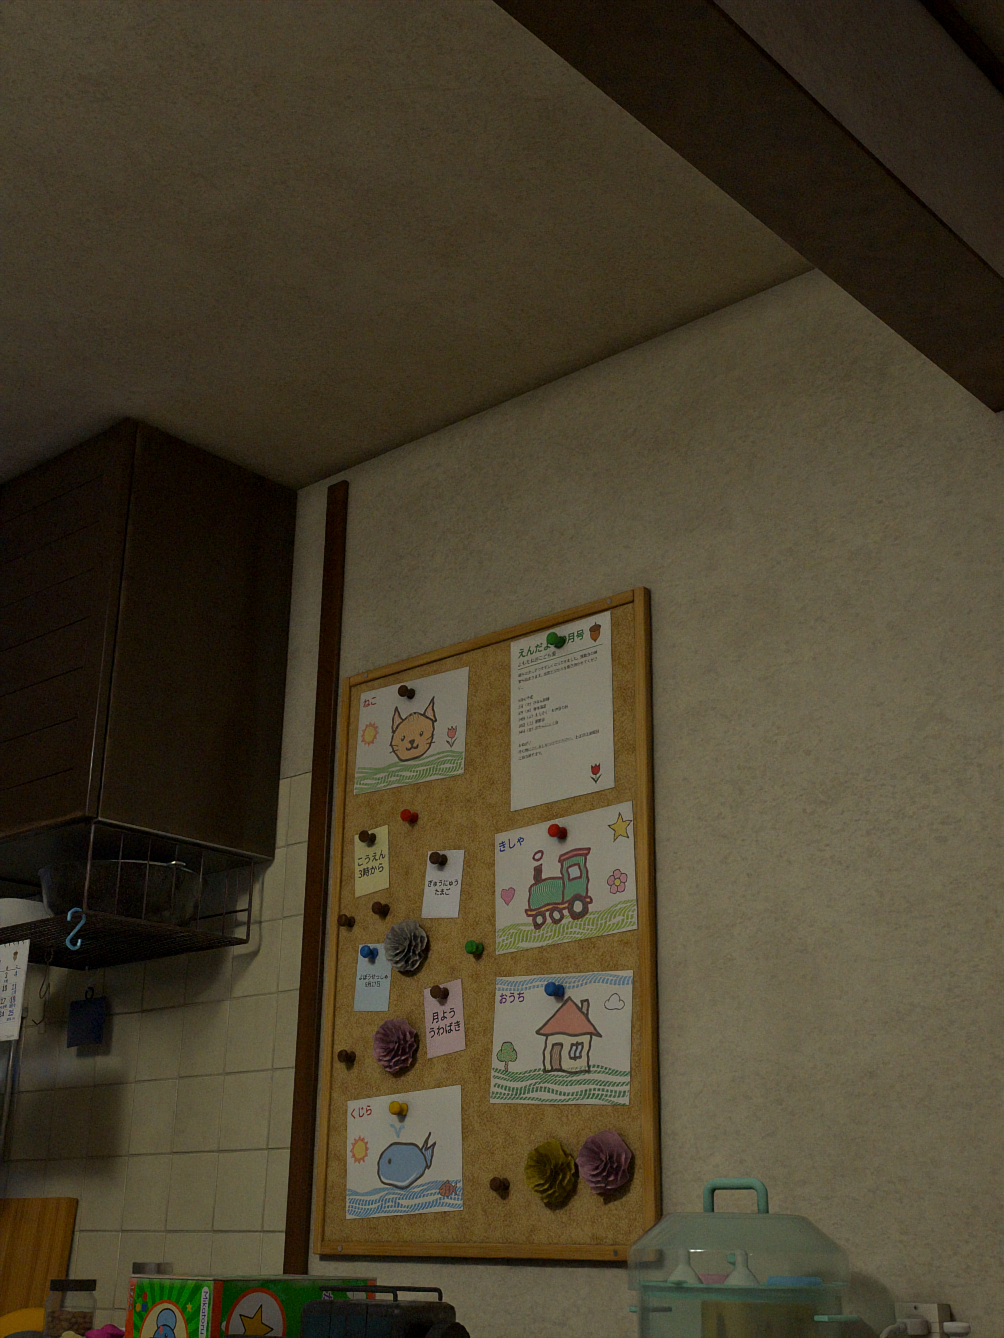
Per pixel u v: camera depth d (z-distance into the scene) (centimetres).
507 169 203.6
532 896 226.1
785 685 208.1
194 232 217.4
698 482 227.1
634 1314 198.9
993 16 177.6
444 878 238.6
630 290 228.7
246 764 267.8
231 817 263.0
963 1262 173.3
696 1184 197.7
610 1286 202.3
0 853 266.1
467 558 255.6
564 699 231.8
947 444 201.2
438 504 263.7
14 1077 302.6
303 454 277.7
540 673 236.3
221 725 265.6
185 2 177.4
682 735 217.3
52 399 261.1
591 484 241.3
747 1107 195.7
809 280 223.2
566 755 228.7
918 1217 177.9
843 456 211.4
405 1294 224.5
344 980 247.5
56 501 274.3
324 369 250.6
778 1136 191.9
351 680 264.1
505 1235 213.9
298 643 279.1
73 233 218.1
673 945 209.3
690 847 211.5
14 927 251.8
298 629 280.2
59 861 271.1
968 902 183.4
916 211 159.9
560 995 217.7
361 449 275.5
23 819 254.7
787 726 206.2
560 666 234.0
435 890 239.2
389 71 187.1
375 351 245.3
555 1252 207.0
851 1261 181.8
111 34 182.3
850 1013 189.7
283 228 216.1
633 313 234.2
